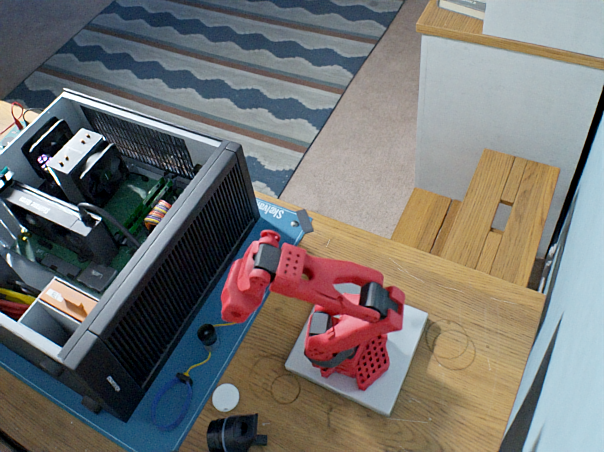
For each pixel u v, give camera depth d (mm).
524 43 1333
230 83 2628
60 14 3255
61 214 961
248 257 706
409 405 817
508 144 1575
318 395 845
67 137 1132
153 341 868
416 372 847
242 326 933
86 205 909
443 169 1772
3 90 2846
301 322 926
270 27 2878
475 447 764
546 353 949
